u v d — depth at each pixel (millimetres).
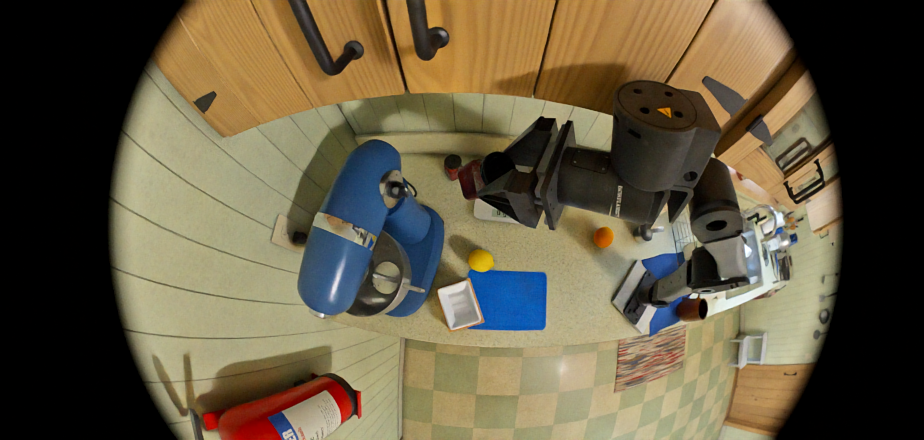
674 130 74
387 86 148
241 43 60
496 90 152
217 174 184
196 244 146
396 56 124
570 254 614
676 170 96
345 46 103
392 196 350
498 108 544
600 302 562
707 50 57
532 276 590
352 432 521
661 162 94
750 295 507
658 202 134
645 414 1015
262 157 290
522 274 592
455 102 533
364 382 720
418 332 536
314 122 433
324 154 507
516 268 600
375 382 826
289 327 373
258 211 299
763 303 854
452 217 651
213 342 146
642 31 74
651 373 1157
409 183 672
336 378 403
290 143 366
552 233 636
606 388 1163
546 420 1101
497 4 84
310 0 59
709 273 211
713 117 62
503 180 200
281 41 80
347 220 284
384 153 336
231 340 191
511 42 110
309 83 129
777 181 112
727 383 902
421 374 1237
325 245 263
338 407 321
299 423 194
